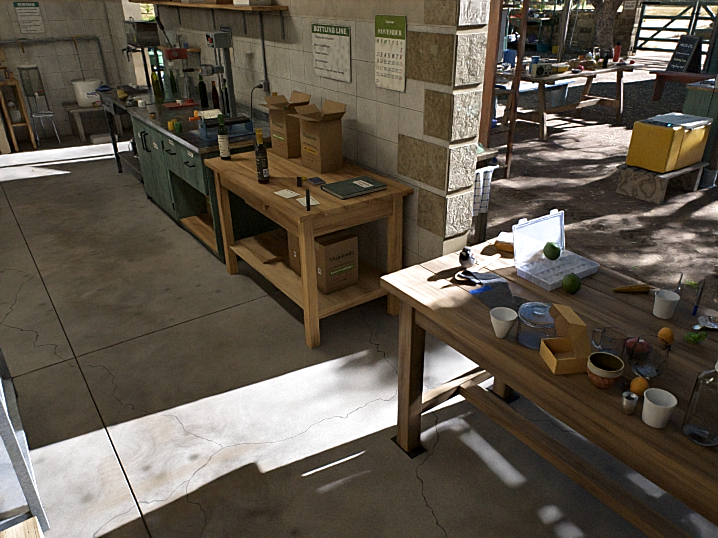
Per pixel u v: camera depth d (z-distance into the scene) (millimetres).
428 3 2604
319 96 3615
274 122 3585
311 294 2932
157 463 2353
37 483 2271
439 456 2367
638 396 1483
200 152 3602
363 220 2970
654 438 1347
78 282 3809
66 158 6579
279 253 3586
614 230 4499
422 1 2643
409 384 2217
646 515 1847
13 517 1985
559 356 1642
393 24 2837
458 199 2924
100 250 4269
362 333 3208
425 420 2562
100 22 7324
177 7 5205
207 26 4782
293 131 3513
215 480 2268
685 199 5112
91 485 2257
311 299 2944
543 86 6892
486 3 2551
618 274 2101
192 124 4208
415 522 2080
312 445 2431
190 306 3504
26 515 2007
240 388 2782
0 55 6798
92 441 2474
